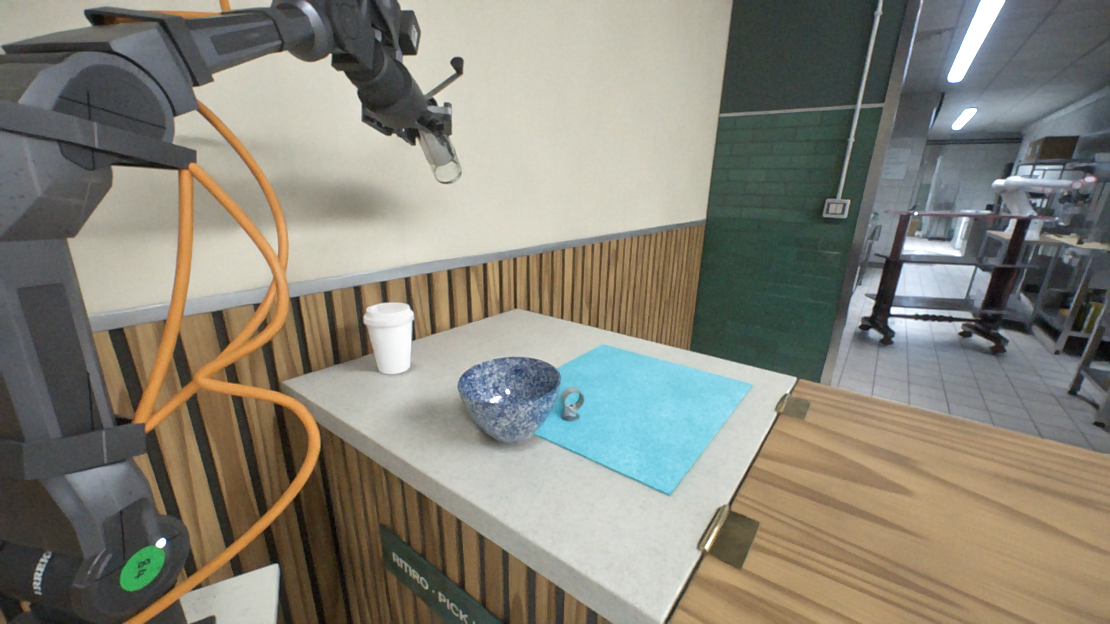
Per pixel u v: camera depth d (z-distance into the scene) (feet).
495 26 3.443
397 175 3.035
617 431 2.189
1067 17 12.190
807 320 7.571
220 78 2.170
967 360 11.650
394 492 2.391
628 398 2.526
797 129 6.999
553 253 4.638
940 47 15.026
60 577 0.849
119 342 2.084
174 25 0.952
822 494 1.789
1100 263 11.846
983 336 12.505
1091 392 9.953
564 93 4.266
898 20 6.013
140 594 0.927
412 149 3.086
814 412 2.438
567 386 2.655
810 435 2.212
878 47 6.200
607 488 1.793
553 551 1.482
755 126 7.343
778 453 2.056
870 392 9.688
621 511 1.670
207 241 2.262
